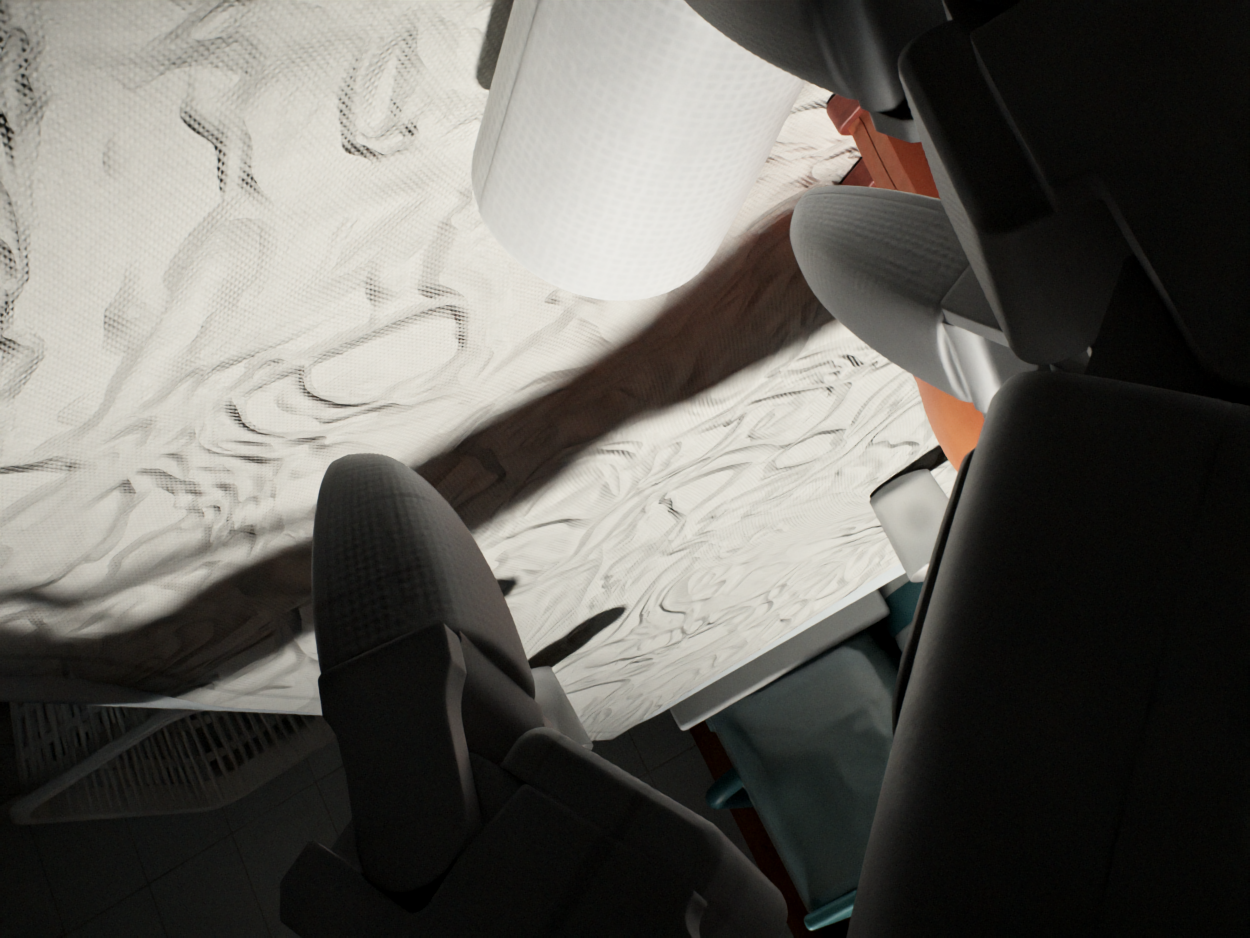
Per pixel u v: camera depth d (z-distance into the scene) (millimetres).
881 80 157
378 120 265
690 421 458
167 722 2524
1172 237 114
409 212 293
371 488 174
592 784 144
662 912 133
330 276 301
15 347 276
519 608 543
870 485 610
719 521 561
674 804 141
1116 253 129
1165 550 100
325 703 157
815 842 933
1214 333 109
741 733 922
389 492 173
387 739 152
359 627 162
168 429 324
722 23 166
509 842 142
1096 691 99
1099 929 94
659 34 210
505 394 383
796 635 851
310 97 252
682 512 532
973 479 110
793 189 357
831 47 155
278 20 234
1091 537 103
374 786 150
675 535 552
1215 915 92
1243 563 98
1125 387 107
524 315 351
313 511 392
